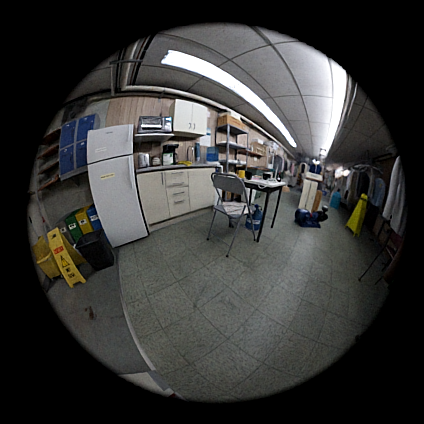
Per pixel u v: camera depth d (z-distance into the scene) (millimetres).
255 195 2910
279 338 328
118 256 899
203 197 1847
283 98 1095
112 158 736
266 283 781
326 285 586
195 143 1917
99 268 635
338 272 652
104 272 648
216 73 722
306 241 1263
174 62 386
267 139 3689
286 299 604
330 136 1674
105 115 611
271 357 210
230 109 1811
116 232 956
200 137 1926
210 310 586
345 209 2829
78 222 646
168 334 374
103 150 594
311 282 681
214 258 1076
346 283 479
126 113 847
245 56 342
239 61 453
